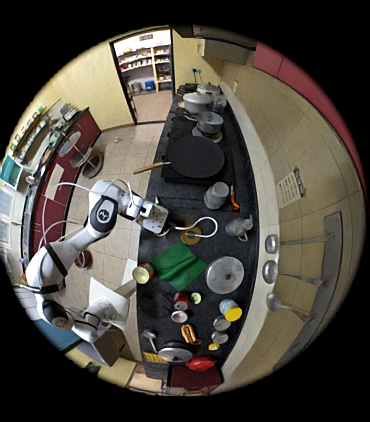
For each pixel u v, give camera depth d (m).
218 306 0.475
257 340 0.210
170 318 0.460
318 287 0.099
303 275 0.183
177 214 0.605
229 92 0.747
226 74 0.653
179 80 1.025
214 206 0.557
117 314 0.523
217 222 0.592
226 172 0.577
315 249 0.165
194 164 0.538
